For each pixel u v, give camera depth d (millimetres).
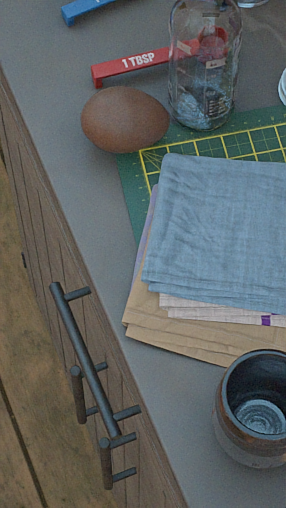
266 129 1042
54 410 1860
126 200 1006
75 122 1046
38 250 1521
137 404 1030
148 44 1088
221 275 955
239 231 974
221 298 948
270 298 947
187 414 920
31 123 1045
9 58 1078
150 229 980
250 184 999
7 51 1082
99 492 1800
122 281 973
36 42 1087
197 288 950
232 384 893
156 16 1103
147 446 1119
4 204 2035
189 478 896
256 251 966
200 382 933
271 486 894
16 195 1537
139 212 1001
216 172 1009
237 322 942
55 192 1015
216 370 937
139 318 943
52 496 1796
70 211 1004
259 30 1097
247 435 823
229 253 964
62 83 1066
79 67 1075
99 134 988
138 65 1054
